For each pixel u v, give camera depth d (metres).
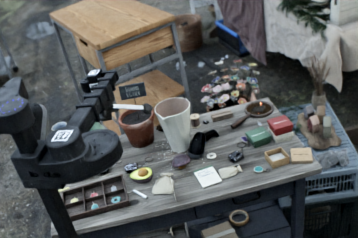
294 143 1.558
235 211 1.993
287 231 1.818
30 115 0.975
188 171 1.627
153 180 1.649
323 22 2.145
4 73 4.809
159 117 1.645
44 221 2.859
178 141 1.693
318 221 1.946
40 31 6.393
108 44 2.376
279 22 2.685
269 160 1.500
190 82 3.760
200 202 1.493
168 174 1.631
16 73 5.236
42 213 2.932
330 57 2.056
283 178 1.437
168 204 1.519
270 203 1.983
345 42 2.019
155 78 2.957
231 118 1.814
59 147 0.959
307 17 2.244
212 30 4.339
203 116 1.891
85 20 2.793
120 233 1.630
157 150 1.794
